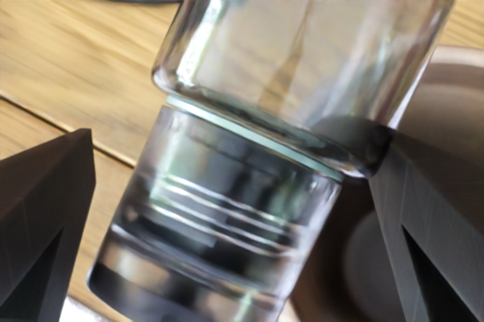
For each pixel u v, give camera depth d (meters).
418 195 0.122
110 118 0.409
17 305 0.122
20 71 0.416
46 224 0.122
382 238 0.384
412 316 0.129
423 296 0.123
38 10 0.423
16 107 0.414
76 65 0.416
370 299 0.378
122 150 0.406
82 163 0.139
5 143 0.409
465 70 0.307
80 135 0.139
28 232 0.114
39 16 0.422
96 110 0.410
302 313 0.304
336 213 0.367
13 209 0.108
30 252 0.116
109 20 0.420
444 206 0.111
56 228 0.127
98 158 0.405
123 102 0.411
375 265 0.381
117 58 0.416
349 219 0.380
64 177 0.129
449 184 0.116
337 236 0.376
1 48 0.419
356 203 0.376
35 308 0.122
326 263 0.366
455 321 0.121
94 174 0.147
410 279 0.128
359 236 0.384
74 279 0.393
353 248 0.383
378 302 0.378
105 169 0.404
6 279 0.107
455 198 0.111
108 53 0.416
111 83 0.413
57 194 0.126
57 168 0.126
